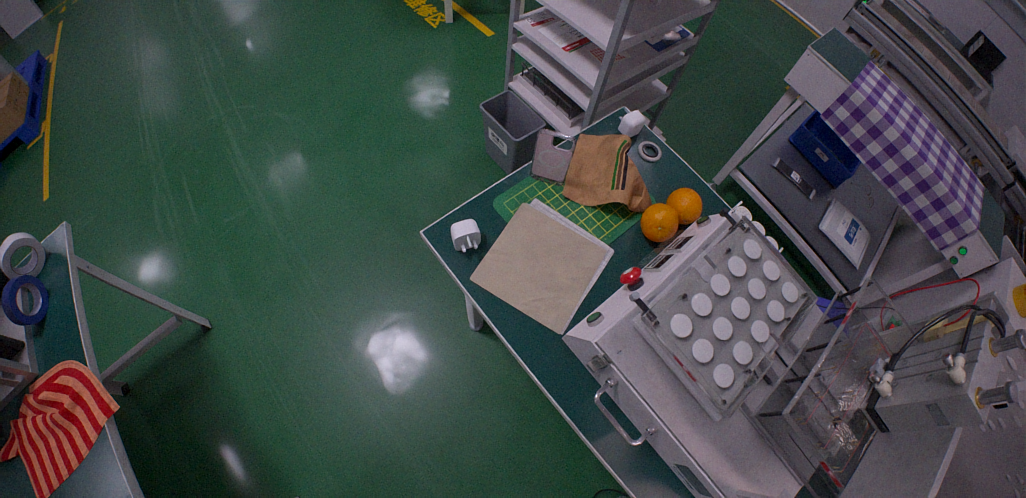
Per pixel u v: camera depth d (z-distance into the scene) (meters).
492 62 2.024
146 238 1.516
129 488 0.529
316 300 1.466
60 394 0.567
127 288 0.948
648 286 0.637
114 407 0.602
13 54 2.171
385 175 1.704
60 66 2.039
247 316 1.419
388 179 1.697
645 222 0.755
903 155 0.876
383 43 2.059
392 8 2.202
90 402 0.580
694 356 0.510
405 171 1.717
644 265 0.779
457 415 1.336
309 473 1.213
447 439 1.301
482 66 2.007
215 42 2.068
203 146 1.734
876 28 1.068
